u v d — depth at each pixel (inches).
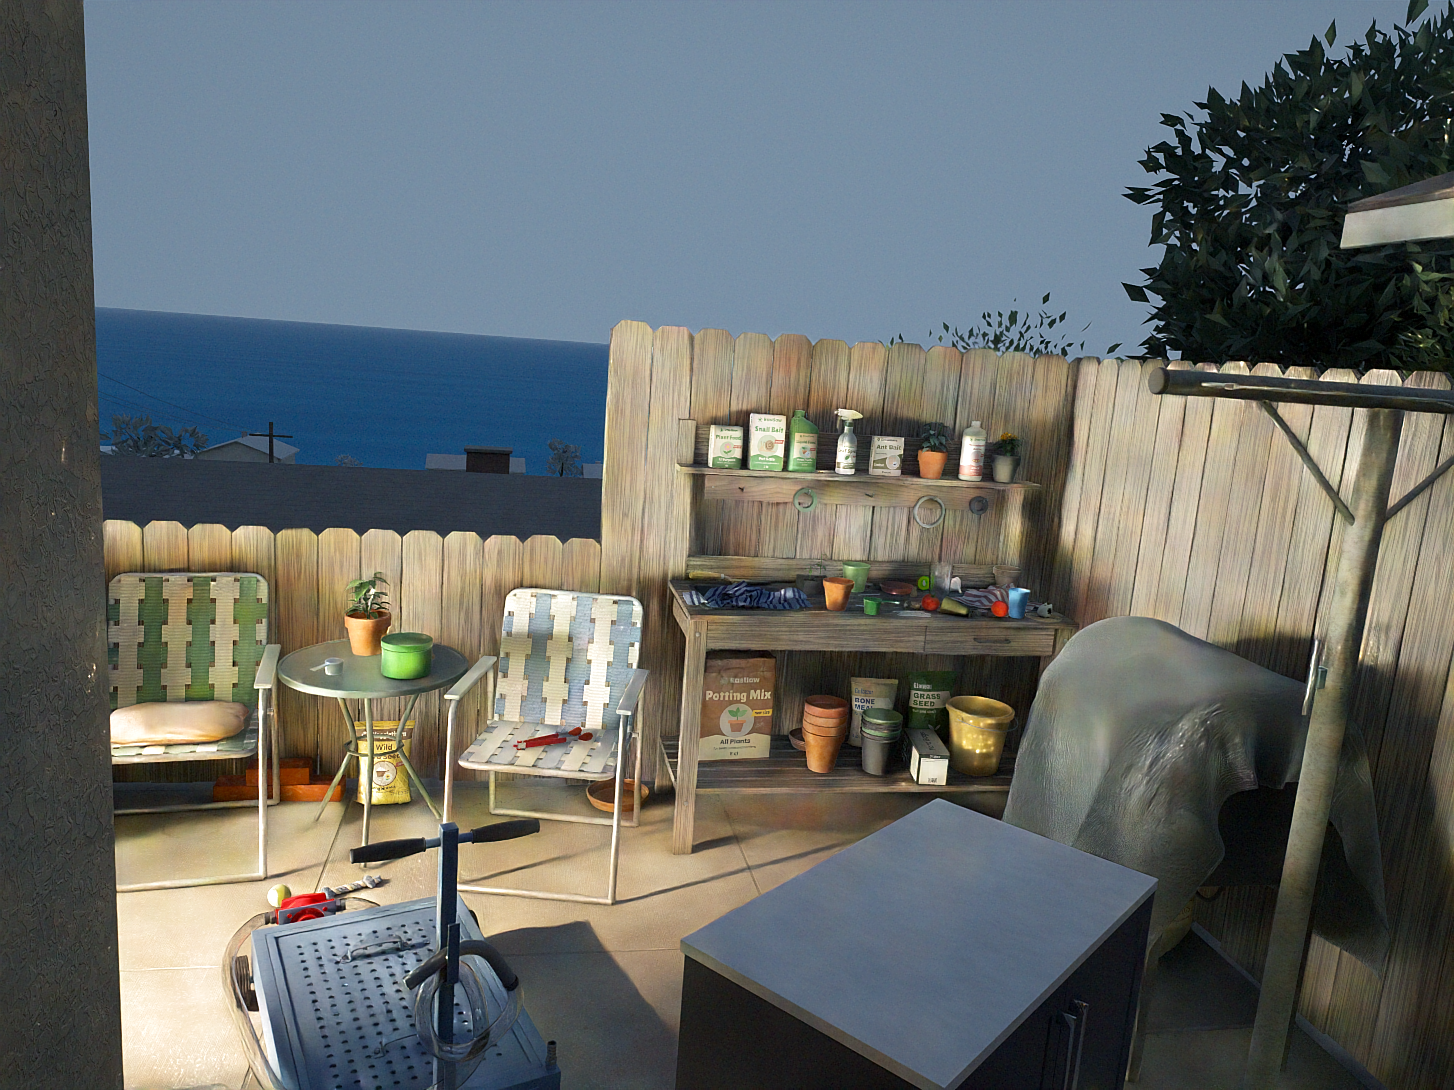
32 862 50.02
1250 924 122.10
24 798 48.95
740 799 161.67
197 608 139.46
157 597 138.00
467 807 152.16
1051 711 113.08
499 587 153.93
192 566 145.47
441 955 77.28
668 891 132.80
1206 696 96.85
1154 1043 109.41
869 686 160.07
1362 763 97.04
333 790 142.44
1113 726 101.05
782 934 65.43
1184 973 112.67
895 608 147.30
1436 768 98.51
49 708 51.27
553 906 127.33
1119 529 151.43
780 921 66.91
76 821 54.99
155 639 137.61
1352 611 78.04
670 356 152.08
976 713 159.23
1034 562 169.21
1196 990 109.67
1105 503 155.36
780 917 67.39
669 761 150.07
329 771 154.57
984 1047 55.95
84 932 56.58
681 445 151.72
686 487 153.06
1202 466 133.57
